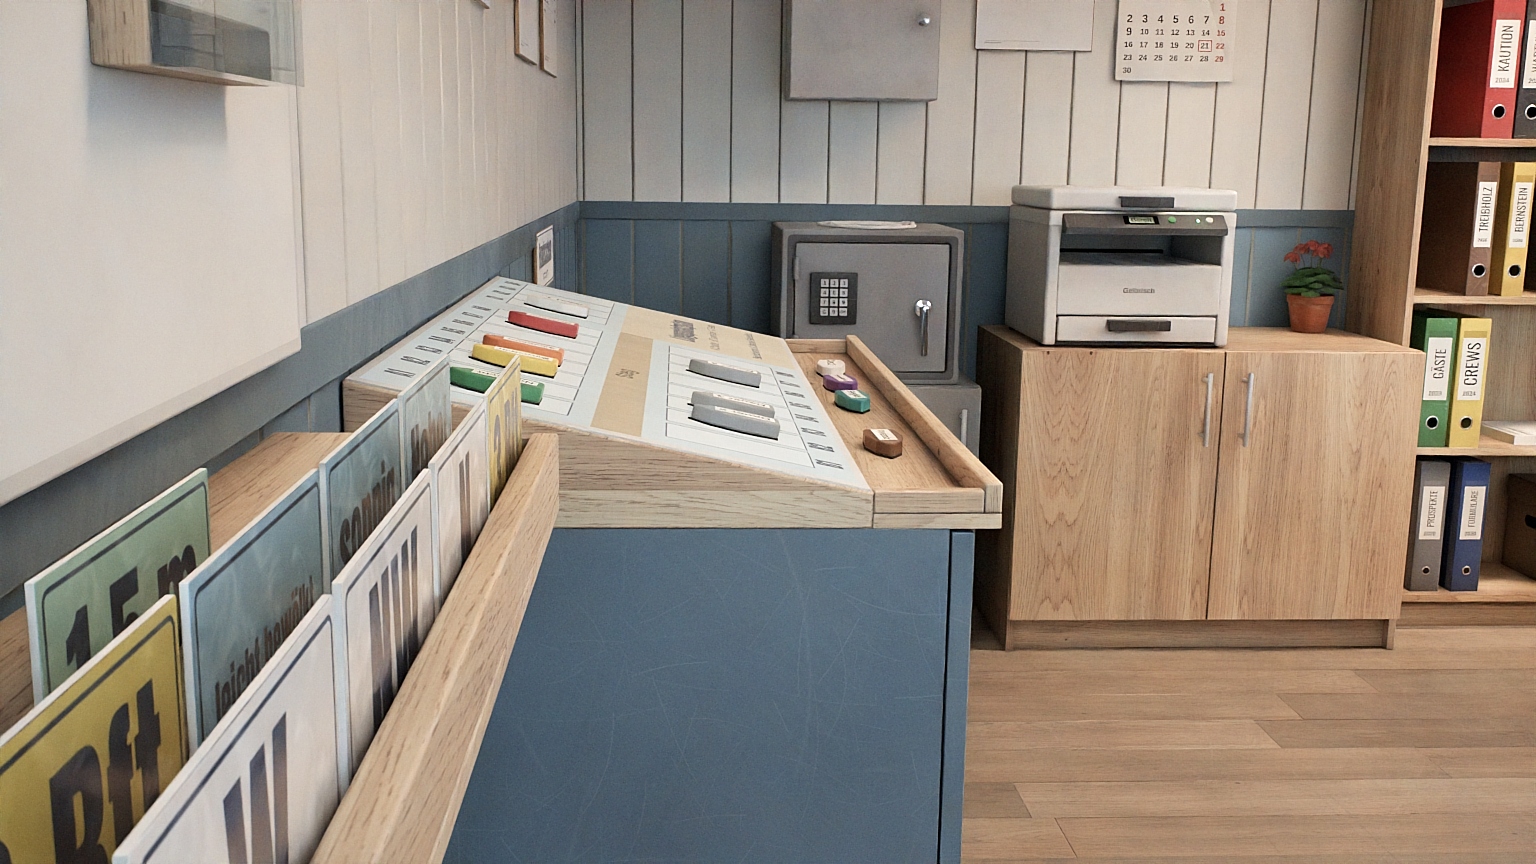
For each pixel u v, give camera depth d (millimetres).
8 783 302
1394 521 3473
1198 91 3759
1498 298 3577
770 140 3726
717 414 1251
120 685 363
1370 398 3414
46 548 574
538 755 1164
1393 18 3629
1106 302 3372
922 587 1154
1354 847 2525
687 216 3743
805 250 3393
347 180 1128
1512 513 3947
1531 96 3494
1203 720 3087
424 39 1470
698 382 1483
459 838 1173
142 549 494
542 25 2683
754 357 1787
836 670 1163
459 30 1705
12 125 508
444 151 1599
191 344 697
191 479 544
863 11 3531
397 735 442
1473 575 3730
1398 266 3599
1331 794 2735
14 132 510
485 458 729
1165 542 3453
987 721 3066
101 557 459
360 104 1174
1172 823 2607
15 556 547
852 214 3764
